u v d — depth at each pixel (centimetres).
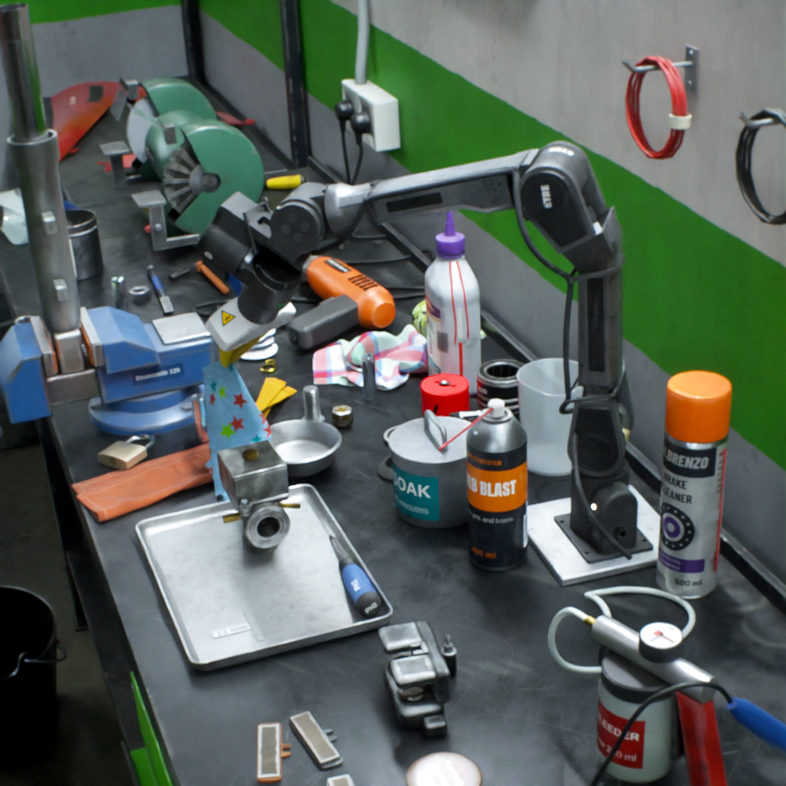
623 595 153.3
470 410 191.7
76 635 307.5
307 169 284.1
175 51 374.5
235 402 175.9
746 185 135.4
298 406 195.6
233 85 346.2
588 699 138.8
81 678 294.4
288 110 290.2
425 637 138.3
